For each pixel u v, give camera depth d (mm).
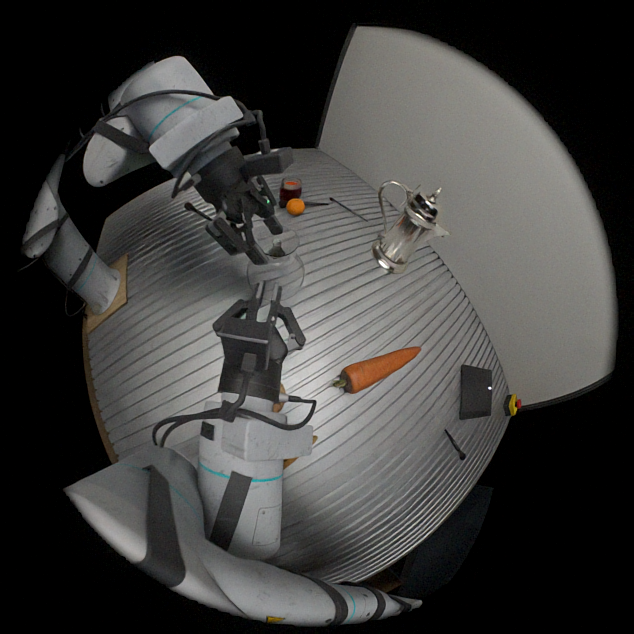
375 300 493
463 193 419
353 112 521
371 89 356
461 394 433
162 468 89
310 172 705
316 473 322
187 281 411
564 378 202
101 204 718
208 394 333
